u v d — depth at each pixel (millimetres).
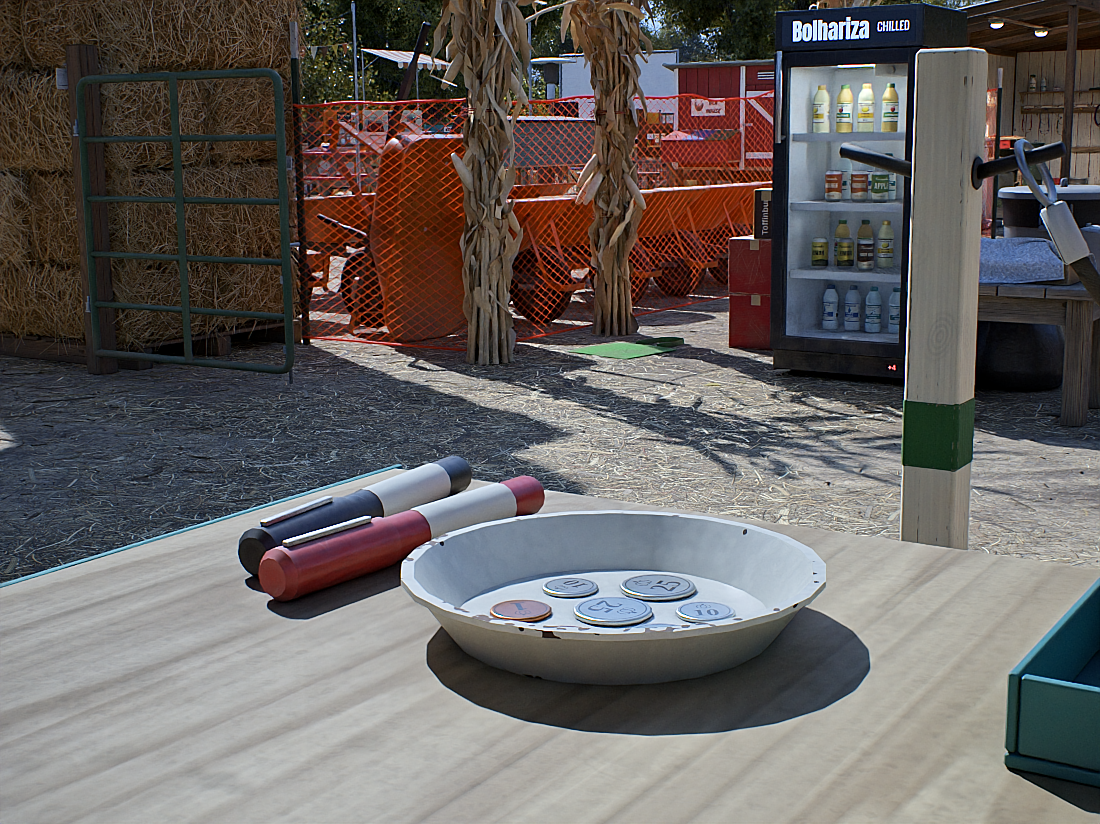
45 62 6194
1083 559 3300
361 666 416
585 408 5186
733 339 6605
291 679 407
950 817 321
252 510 598
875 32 5368
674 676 401
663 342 6811
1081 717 333
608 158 6925
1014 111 22606
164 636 443
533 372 5986
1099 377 5055
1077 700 333
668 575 479
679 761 351
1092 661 403
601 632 383
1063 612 457
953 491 993
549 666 398
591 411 5128
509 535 491
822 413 5048
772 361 6210
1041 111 22316
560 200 7403
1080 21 19639
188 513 3788
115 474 4238
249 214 6517
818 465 4260
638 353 6406
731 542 483
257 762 353
